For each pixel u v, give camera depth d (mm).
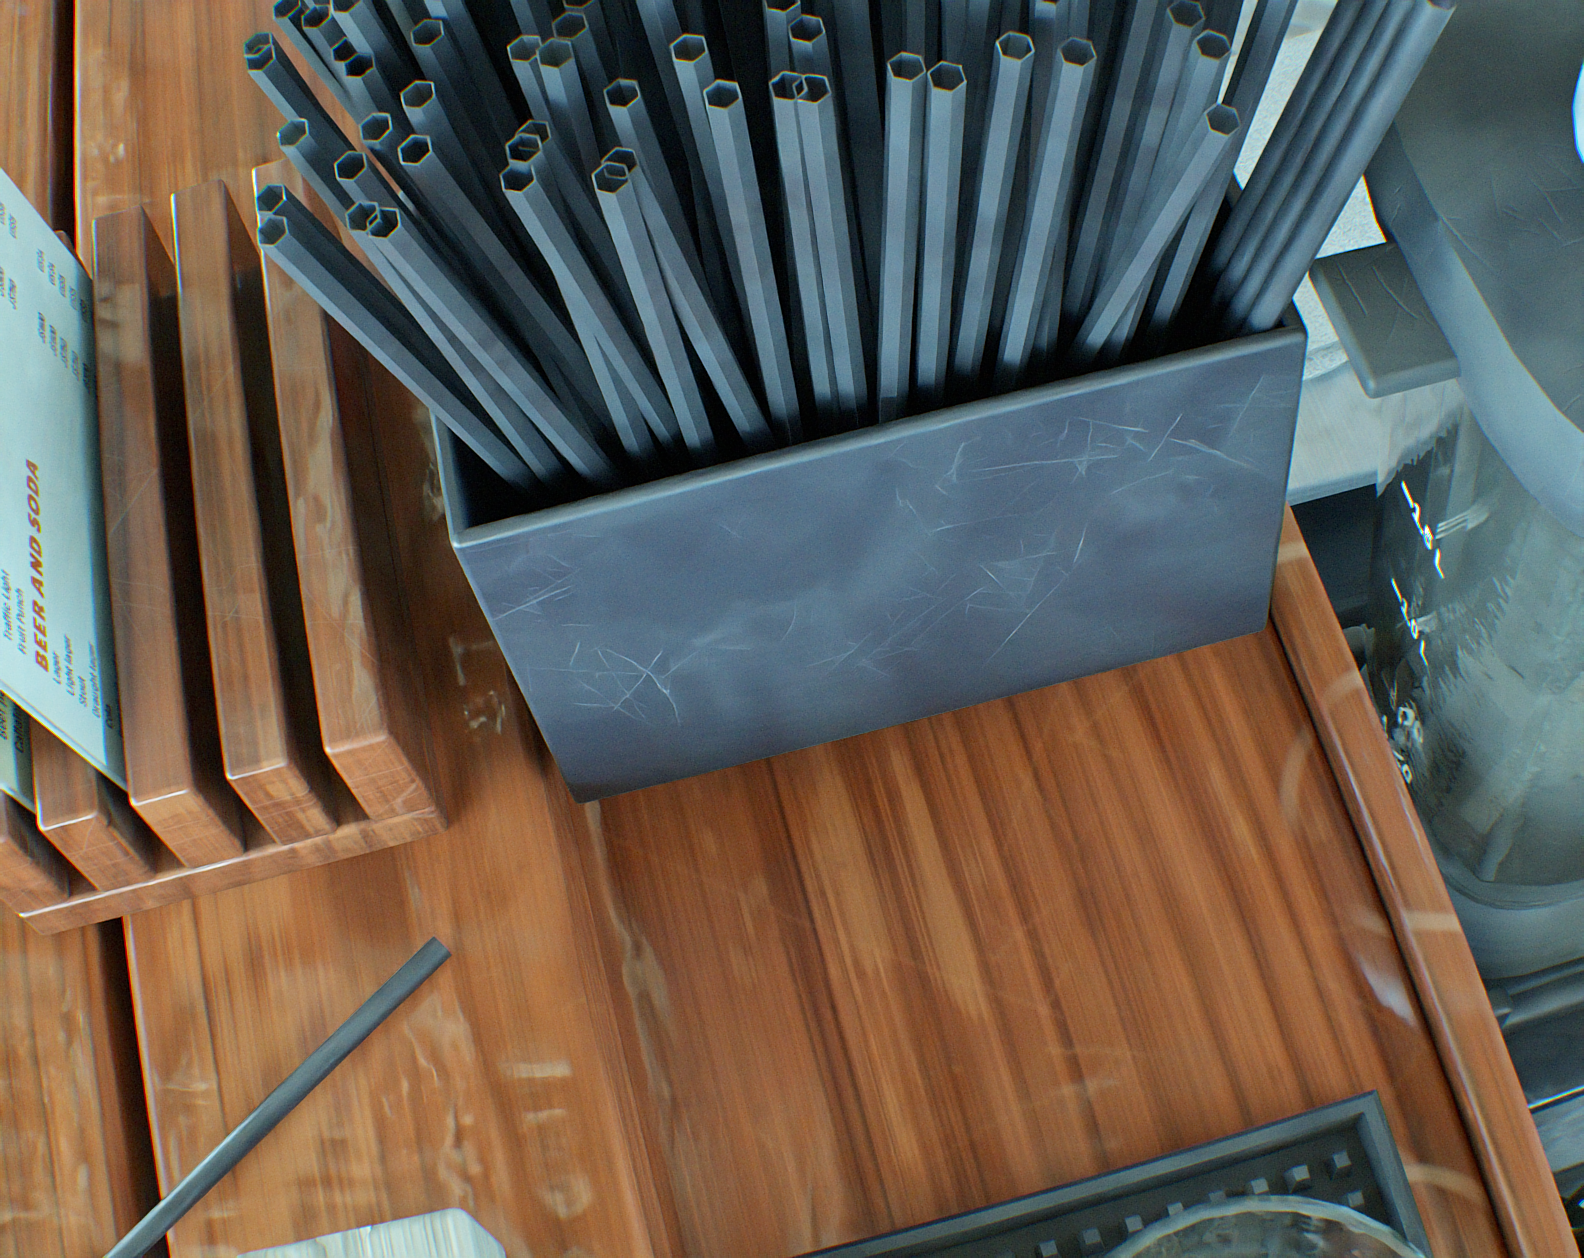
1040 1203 452
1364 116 341
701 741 481
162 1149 447
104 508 484
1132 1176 453
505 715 491
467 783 483
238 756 435
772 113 343
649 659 446
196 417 480
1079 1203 455
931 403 410
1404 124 392
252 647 448
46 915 465
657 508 399
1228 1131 466
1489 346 372
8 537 426
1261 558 468
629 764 483
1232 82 340
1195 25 317
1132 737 516
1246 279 400
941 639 466
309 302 492
